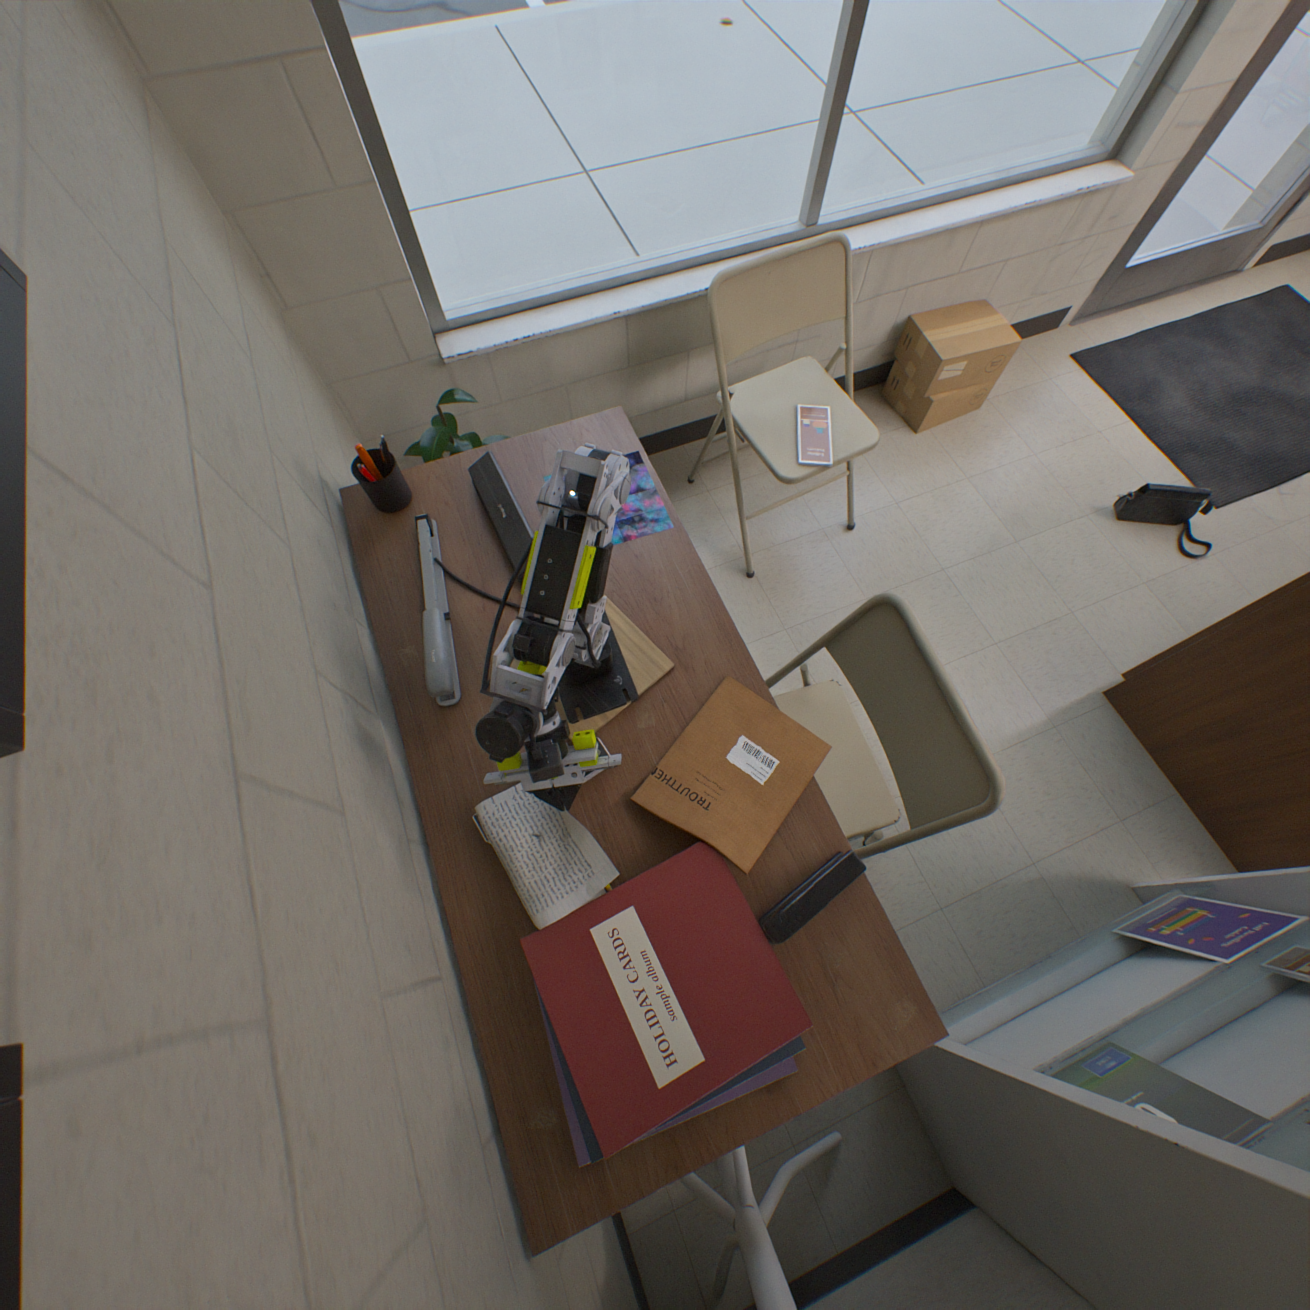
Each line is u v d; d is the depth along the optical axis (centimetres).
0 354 40.7
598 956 84.5
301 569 88.4
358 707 90.6
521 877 89.1
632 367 188.7
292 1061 46.6
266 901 50.8
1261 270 275.0
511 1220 76.3
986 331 209.7
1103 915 163.2
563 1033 80.7
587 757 85.6
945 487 221.8
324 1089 49.1
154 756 44.0
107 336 59.2
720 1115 81.6
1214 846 171.0
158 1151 33.0
